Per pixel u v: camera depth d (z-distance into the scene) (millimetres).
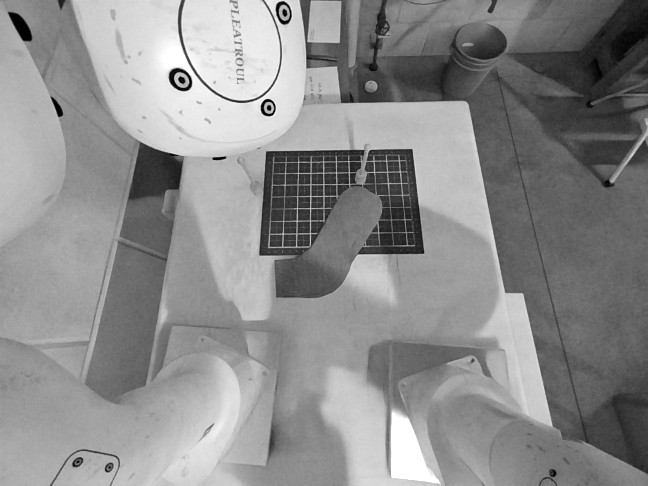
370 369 440
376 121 579
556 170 1505
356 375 438
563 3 1481
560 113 1612
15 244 394
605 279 1331
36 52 427
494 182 1488
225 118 88
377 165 545
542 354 1237
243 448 396
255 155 558
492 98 1650
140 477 195
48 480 158
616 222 1414
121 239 591
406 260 492
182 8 69
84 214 502
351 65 1706
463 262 489
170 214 545
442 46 1693
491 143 1559
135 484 190
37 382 191
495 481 234
